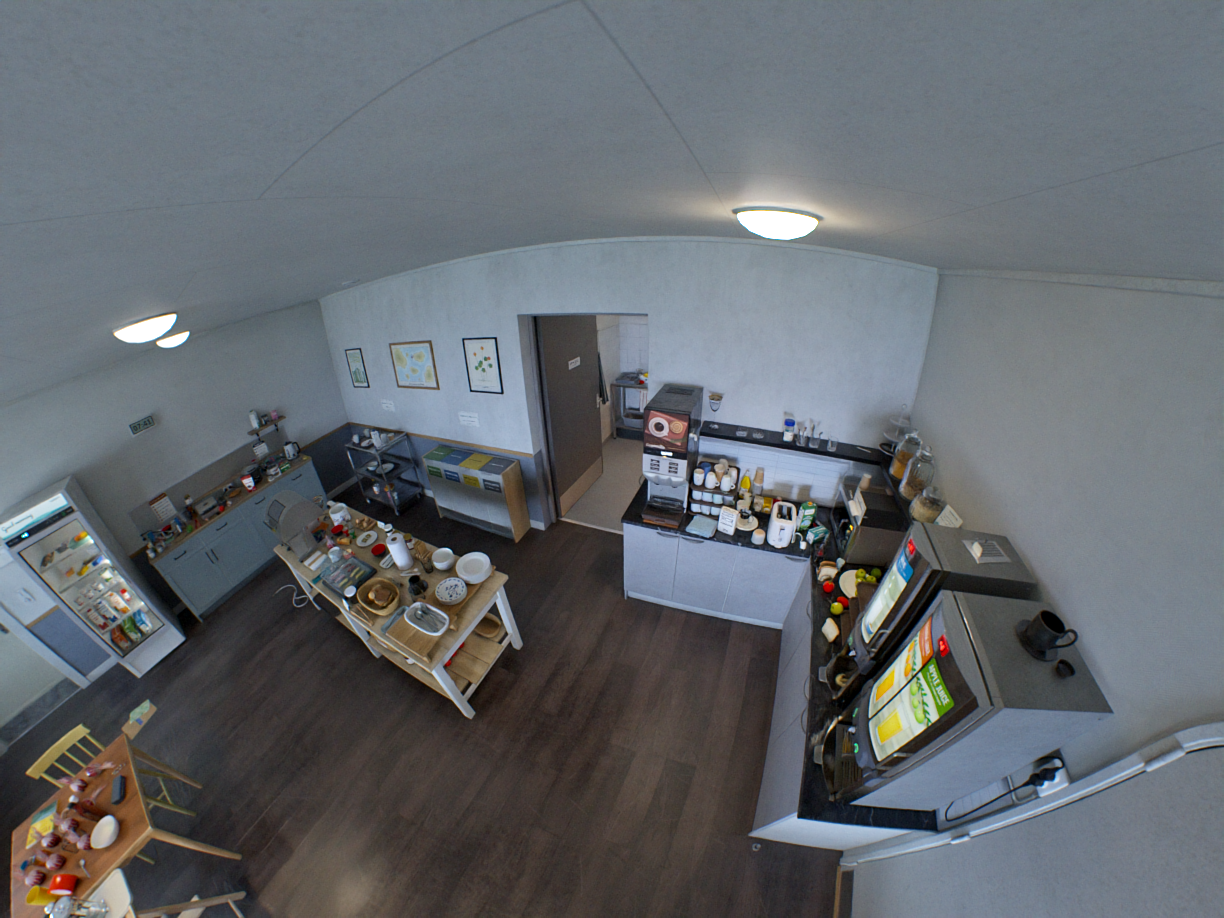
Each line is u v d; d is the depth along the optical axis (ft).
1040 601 2.176
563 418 11.994
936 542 3.003
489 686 7.473
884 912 2.086
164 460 7.255
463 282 9.223
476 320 9.677
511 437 11.217
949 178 1.131
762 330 7.118
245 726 5.265
